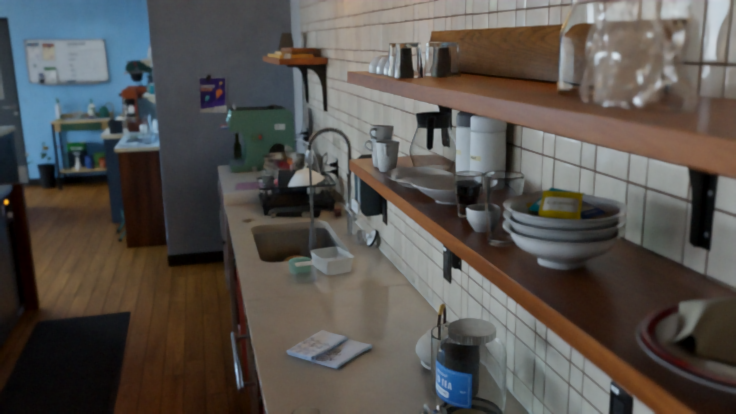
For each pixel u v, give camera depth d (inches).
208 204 226.29
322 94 166.98
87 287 209.25
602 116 33.14
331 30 155.97
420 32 95.41
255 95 222.28
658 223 48.27
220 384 148.36
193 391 145.61
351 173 133.31
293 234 146.14
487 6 73.33
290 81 224.00
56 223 285.24
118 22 355.78
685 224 45.67
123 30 357.17
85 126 345.50
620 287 42.48
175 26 211.95
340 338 86.72
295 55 168.29
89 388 147.26
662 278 43.95
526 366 70.38
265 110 185.19
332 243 139.07
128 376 152.73
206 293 202.45
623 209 45.41
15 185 183.63
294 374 79.01
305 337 88.83
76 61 354.44
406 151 105.92
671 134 28.31
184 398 142.81
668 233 47.31
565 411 63.16
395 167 80.83
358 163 87.02
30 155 359.51
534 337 68.17
